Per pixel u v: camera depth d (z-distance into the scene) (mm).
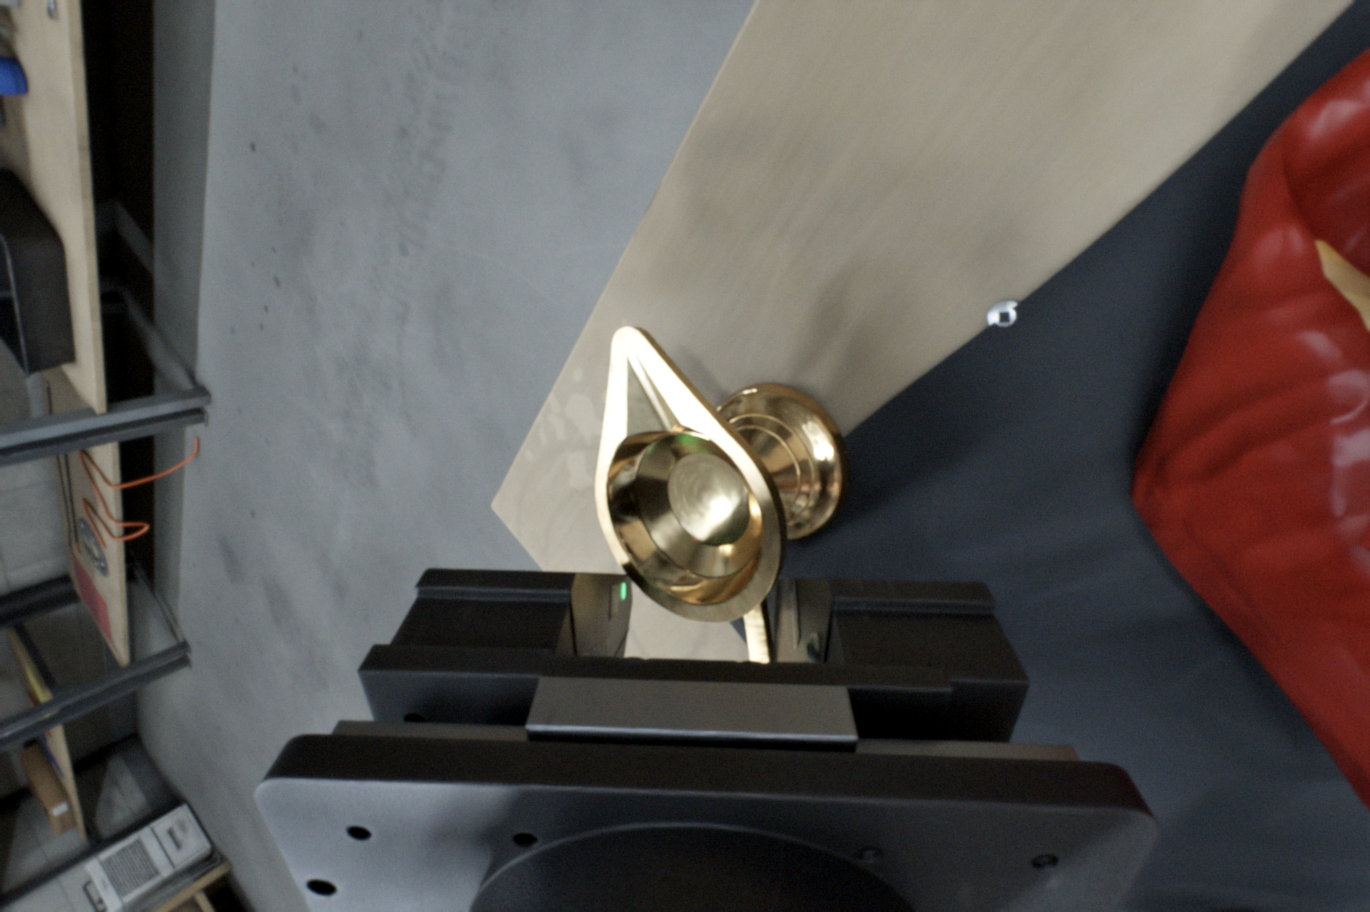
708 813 75
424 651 92
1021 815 73
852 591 105
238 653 2518
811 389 190
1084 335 146
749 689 86
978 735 97
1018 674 93
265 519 1960
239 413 1840
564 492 267
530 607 105
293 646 2144
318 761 77
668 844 74
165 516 2539
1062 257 146
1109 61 132
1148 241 135
